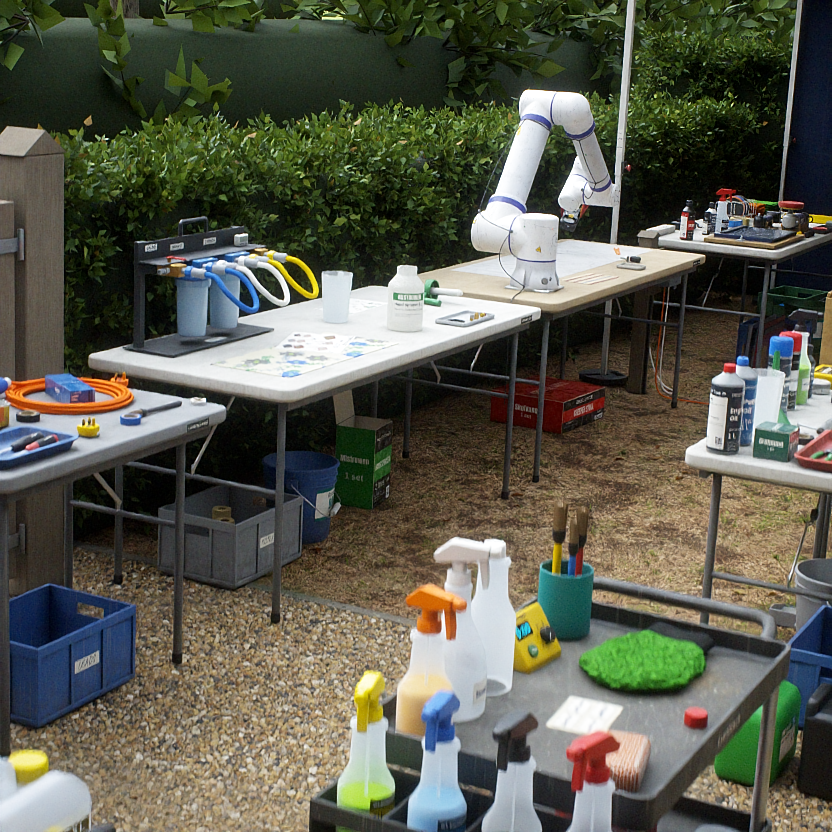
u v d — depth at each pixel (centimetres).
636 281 724.3
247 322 582.7
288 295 534.0
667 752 245.0
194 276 515.9
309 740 432.3
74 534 569.8
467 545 248.8
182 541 468.5
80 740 425.7
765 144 1139.7
